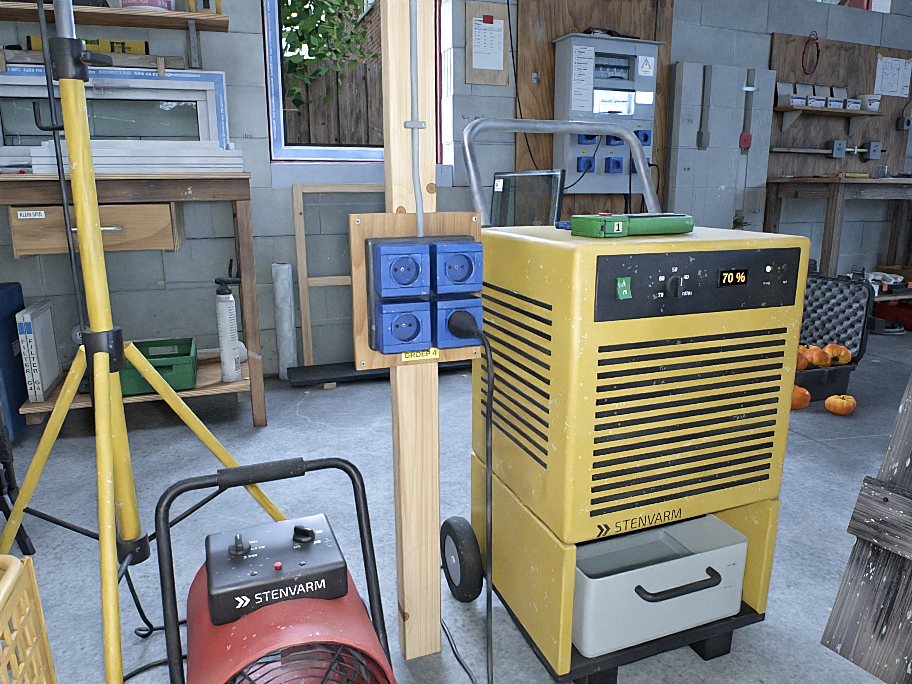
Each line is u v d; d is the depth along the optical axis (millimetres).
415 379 1016
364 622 829
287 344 2731
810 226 3750
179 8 2402
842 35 3533
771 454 1037
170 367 2406
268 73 2722
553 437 935
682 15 3153
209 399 2521
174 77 2382
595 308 856
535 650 1058
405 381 1011
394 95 910
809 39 3402
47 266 2435
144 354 2370
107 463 846
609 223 926
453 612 1256
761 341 979
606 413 901
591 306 857
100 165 1885
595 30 2944
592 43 2841
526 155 3007
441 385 2697
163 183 1973
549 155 3048
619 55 2891
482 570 1220
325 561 817
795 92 3479
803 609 1252
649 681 1073
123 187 1937
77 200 859
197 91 2422
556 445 928
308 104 5122
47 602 1273
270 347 2803
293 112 5077
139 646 1154
